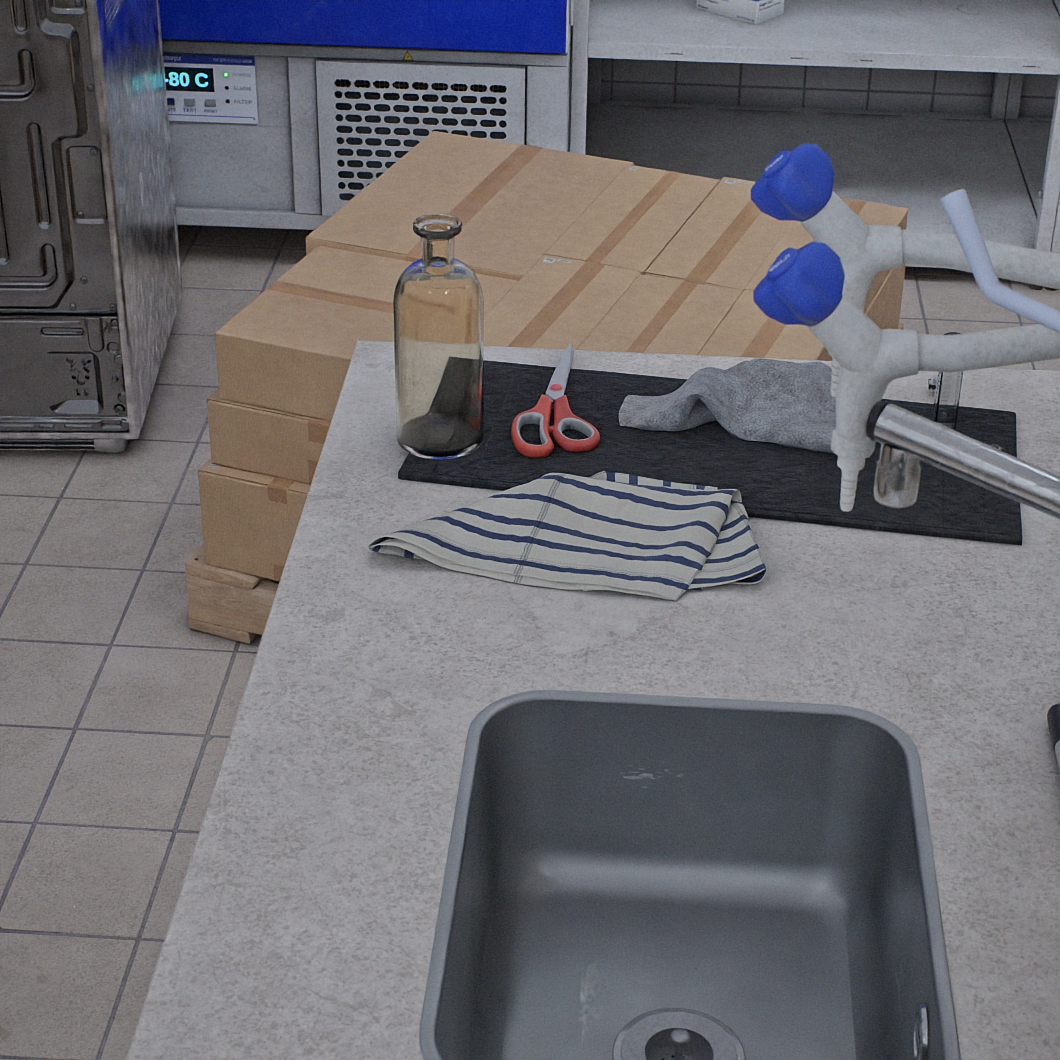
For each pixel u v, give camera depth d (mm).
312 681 1534
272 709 1504
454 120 4126
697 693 1527
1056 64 4014
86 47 3263
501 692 1525
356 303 3024
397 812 1407
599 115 4856
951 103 4913
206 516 3068
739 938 1531
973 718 1506
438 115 4068
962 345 1172
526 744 1534
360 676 1540
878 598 1638
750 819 1556
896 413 1153
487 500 1726
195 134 4148
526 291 3038
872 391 1182
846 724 1511
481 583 1649
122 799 2835
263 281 4244
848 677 1547
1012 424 1874
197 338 4022
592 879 1573
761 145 4708
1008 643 1588
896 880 1446
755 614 1617
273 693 1521
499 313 2975
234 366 2956
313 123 4106
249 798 1418
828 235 1272
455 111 4116
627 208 3307
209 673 3085
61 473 3578
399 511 1740
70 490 3529
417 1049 1224
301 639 1580
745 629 1599
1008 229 4324
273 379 2942
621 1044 1440
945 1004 1259
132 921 2630
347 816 1403
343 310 3007
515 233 3230
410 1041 1229
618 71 4929
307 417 2953
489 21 3945
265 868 1357
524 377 1939
